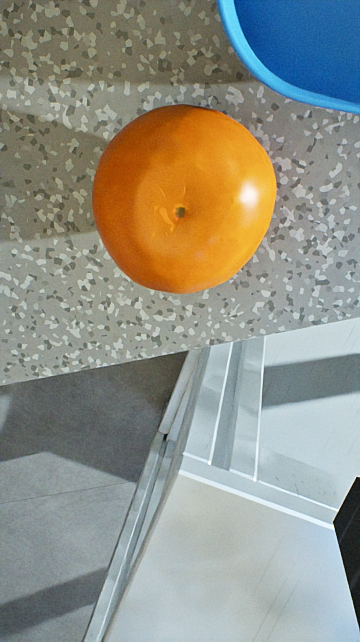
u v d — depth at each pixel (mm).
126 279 270
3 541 1504
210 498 323
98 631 784
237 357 476
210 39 232
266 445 1058
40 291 276
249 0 213
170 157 200
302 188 250
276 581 342
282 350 986
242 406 398
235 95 239
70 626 1598
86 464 1401
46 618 1592
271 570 339
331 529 326
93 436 1371
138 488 1034
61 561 1517
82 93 243
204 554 338
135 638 366
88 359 287
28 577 1544
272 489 334
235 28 195
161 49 235
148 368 1295
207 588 347
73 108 245
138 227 208
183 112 206
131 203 205
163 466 1107
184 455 331
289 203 253
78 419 1356
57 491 1436
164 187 202
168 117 204
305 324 273
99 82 241
